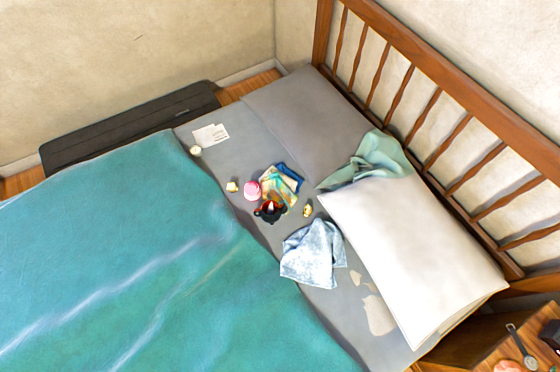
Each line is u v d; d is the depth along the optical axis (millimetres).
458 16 960
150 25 1662
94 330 999
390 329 1045
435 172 1382
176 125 1875
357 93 1628
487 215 1232
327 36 1570
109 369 959
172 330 1016
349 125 1305
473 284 1010
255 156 1381
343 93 1633
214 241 1137
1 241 1169
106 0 1466
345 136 1284
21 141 1783
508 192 1097
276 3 1940
